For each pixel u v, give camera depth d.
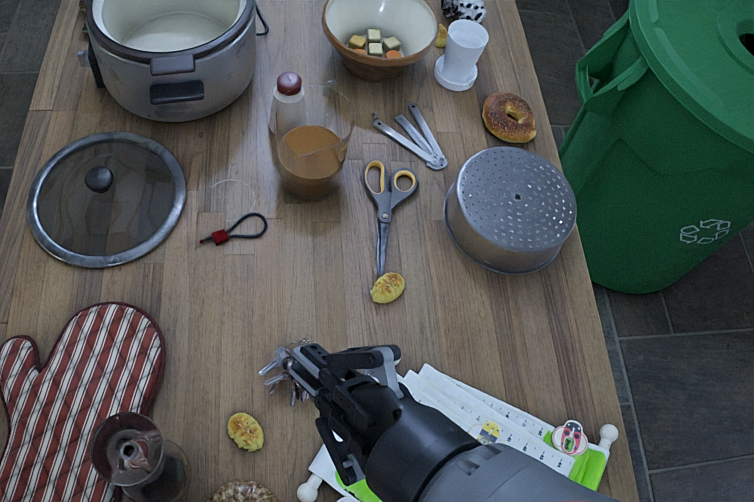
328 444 0.504
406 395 0.453
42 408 0.753
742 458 1.825
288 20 1.179
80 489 0.717
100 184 0.889
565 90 2.470
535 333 0.935
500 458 0.388
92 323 0.822
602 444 0.837
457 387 0.868
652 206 1.647
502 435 0.844
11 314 0.834
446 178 1.049
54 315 0.843
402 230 0.989
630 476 0.846
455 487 0.376
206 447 0.791
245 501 0.750
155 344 0.822
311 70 1.125
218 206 0.965
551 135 1.129
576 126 1.876
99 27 0.911
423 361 0.890
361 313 0.913
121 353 0.808
